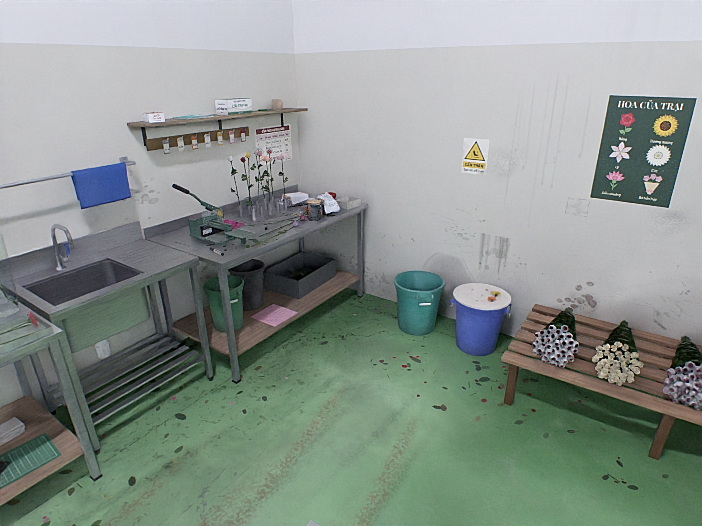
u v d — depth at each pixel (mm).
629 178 2558
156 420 2522
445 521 1931
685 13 2176
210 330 3054
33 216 2304
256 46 3280
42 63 2182
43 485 2099
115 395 2448
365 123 3452
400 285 3448
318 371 2947
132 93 2597
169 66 2751
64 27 2225
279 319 3187
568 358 2380
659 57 2297
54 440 2109
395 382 2835
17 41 2074
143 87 2644
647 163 2483
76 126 2383
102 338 2220
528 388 2763
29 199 2271
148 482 2126
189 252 2637
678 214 2476
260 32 3281
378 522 1931
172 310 3175
